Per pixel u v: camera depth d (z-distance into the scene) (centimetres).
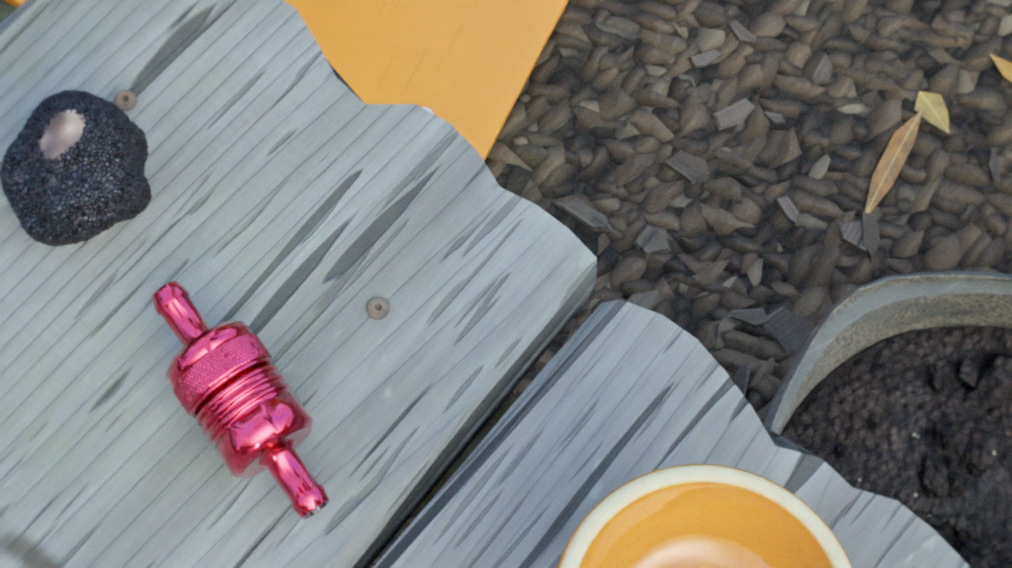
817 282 155.7
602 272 154.5
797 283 155.5
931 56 162.3
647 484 56.0
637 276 154.6
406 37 157.3
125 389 63.8
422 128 67.4
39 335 64.0
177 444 63.3
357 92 155.6
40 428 63.2
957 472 128.9
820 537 55.9
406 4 158.2
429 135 67.3
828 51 161.7
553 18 158.9
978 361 132.6
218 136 66.7
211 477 63.1
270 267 65.4
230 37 68.0
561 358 65.6
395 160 66.9
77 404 63.5
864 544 64.4
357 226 66.1
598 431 64.7
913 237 157.4
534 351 65.9
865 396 131.0
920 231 157.6
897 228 157.6
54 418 63.3
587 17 160.9
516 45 157.9
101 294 64.6
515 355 65.4
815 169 158.5
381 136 67.2
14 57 67.0
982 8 164.0
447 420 64.5
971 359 132.6
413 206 66.4
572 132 157.8
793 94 160.3
